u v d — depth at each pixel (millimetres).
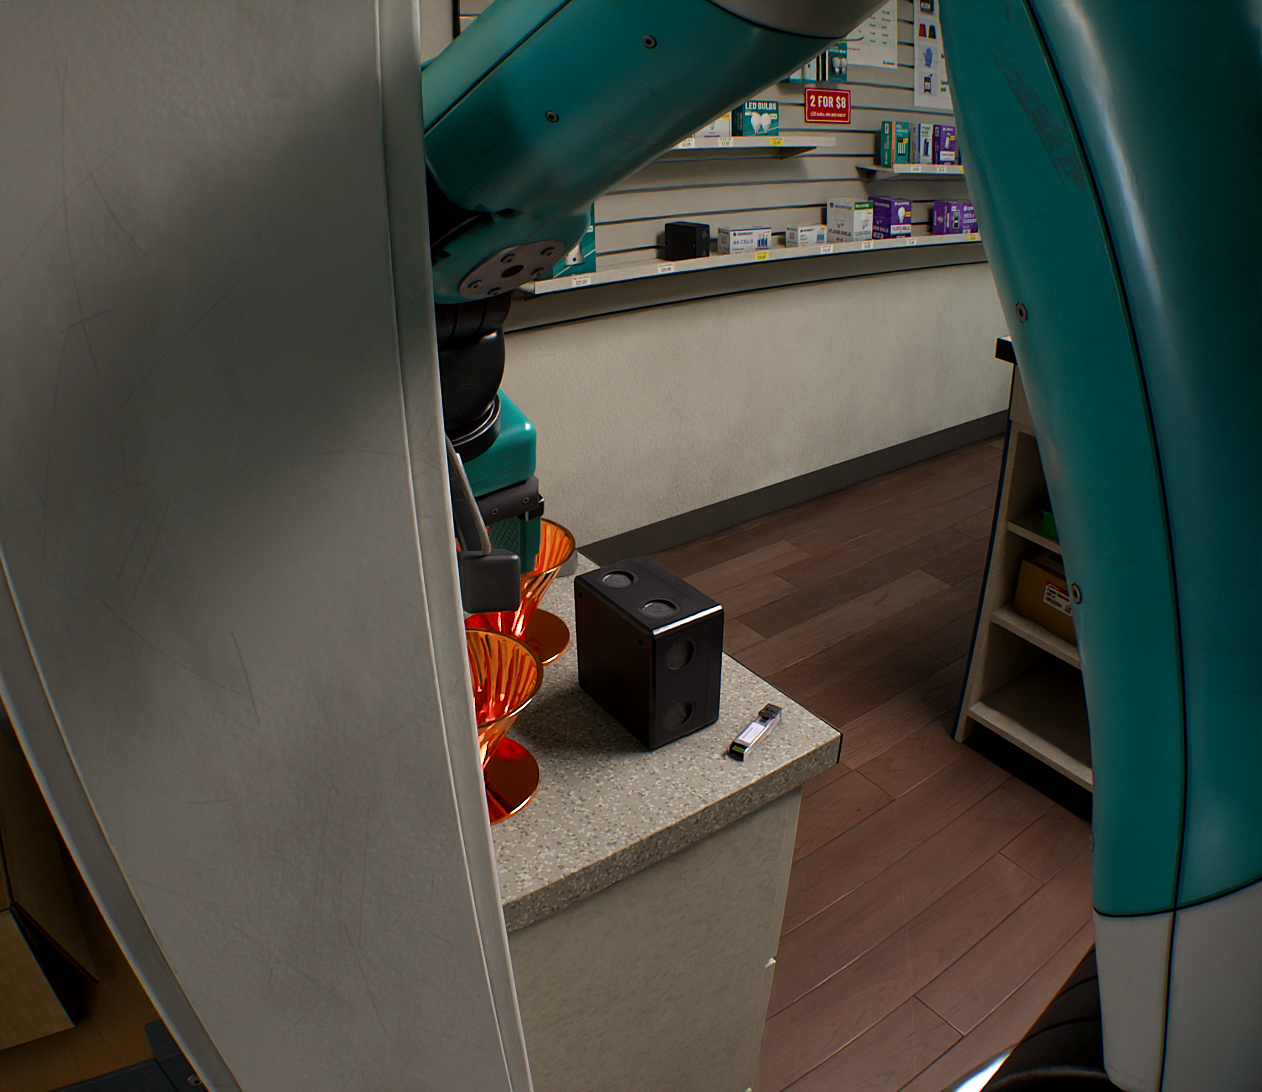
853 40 2358
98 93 181
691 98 230
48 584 220
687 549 2889
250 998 311
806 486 3146
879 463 3330
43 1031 403
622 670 678
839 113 2596
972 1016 1381
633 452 2677
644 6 203
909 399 3304
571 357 2441
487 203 289
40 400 203
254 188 215
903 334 3156
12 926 393
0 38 159
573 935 618
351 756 299
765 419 2924
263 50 201
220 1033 309
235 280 222
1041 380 163
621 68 222
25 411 201
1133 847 163
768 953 800
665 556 2853
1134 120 125
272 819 290
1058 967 1446
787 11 195
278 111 210
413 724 309
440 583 302
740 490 2978
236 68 199
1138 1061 167
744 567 2783
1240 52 113
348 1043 350
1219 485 136
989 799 1864
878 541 2910
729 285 2618
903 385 3255
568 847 594
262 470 247
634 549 2814
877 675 2285
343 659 284
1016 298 162
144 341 214
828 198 2702
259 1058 325
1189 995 152
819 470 3154
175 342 219
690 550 2883
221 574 251
